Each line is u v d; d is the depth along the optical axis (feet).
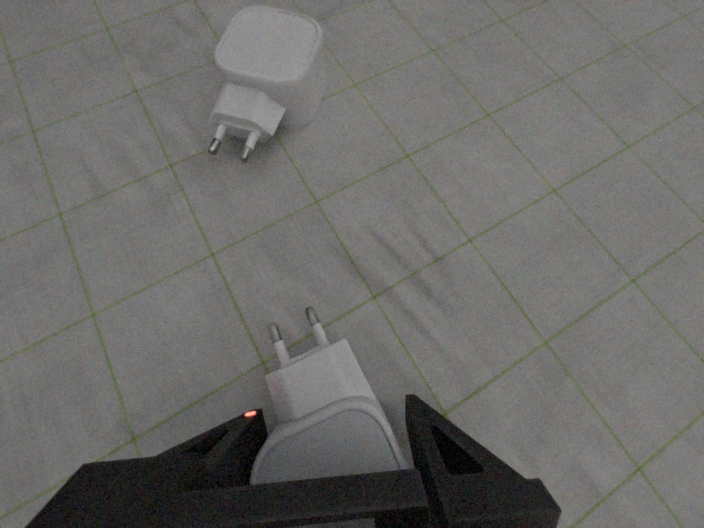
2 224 0.468
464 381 0.416
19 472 0.370
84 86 0.553
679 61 0.613
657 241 0.488
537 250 0.478
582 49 0.616
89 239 0.464
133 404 0.396
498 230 0.487
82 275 0.447
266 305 0.440
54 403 0.394
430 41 0.611
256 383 0.408
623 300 0.457
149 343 0.420
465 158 0.527
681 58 0.615
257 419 0.337
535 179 0.518
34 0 0.617
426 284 0.456
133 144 0.518
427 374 0.417
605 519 0.371
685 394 0.418
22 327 0.422
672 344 0.439
